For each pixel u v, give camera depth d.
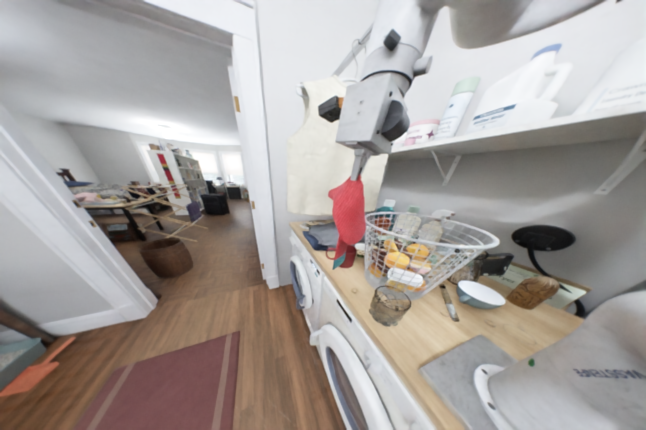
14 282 0.737
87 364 0.799
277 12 0.611
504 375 0.221
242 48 0.626
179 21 0.557
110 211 3.343
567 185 0.457
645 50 0.285
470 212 0.674
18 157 0.586
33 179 0.618
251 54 0.643
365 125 0.200
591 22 0.397
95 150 4.361
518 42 0.502
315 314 0.826
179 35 0.603
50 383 0.723
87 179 4.346
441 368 0.264
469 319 0.380
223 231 2.723
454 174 0.709
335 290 0.523
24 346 0.817
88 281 0.831
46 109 2.946
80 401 0.672
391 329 0.345
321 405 0.695
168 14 0.535
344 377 0.594
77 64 1.601
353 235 0.302
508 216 0.573
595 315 0.159
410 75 0.188
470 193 0.665
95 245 0.811
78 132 4.099
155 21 0.558
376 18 0.177
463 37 0.181
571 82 0.431
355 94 0.197
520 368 0.204
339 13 0.677
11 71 1.779
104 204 1.884
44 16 1.100
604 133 0.350
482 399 0.223
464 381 0.248
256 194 0.938
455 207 0.723
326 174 0.567
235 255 1.940
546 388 0.173
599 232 0.423
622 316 0.140
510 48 0.518
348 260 0.549
